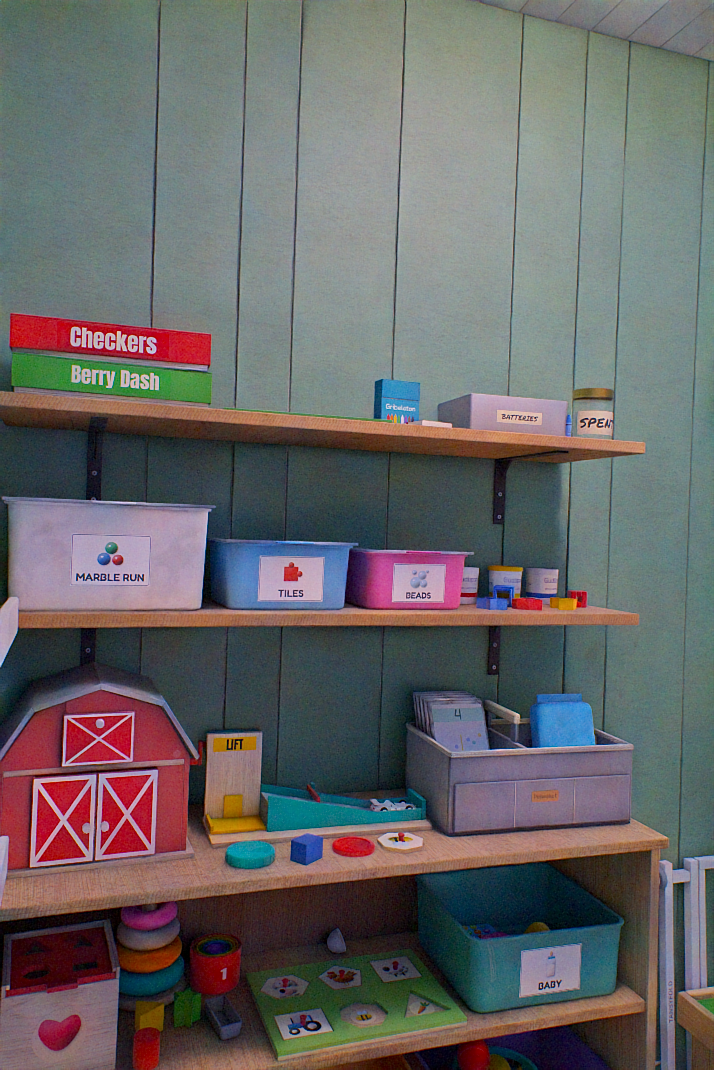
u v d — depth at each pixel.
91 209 1.437
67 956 1.231
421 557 1.397
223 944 1.435
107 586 1.220
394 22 1.610
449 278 1.653
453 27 1.649
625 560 1.794
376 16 1.598
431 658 1.651
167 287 1.479
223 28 1.506
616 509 1.785
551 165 1.723
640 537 1.805
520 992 1.371
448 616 1.364
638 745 1.810
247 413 1.253
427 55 1.632
